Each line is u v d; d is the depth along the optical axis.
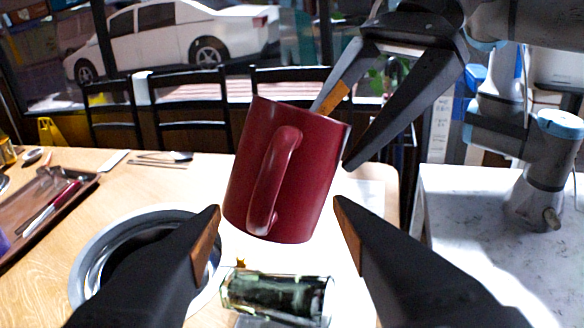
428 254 0.101
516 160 1.313
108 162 0.901
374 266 0.103
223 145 2.000
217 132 1.960
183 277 0.108
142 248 0.708
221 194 0.720
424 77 0.220
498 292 0.404
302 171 0.222
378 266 0.100
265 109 0.221
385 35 0.279
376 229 0.127
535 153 0.457
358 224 0.135
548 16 0.262
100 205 0.716
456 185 0.644
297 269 0.514
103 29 1.816
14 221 0.668
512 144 0.482
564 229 0.482
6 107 2.256
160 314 0.082
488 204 0.578
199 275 0.125
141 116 2.049
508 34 0.307
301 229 0.238
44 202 0.739
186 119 1.968
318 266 0.515
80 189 0.784
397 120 0.226
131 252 0.644
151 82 1.438
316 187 0.231
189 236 0.133
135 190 0.763
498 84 0.481
